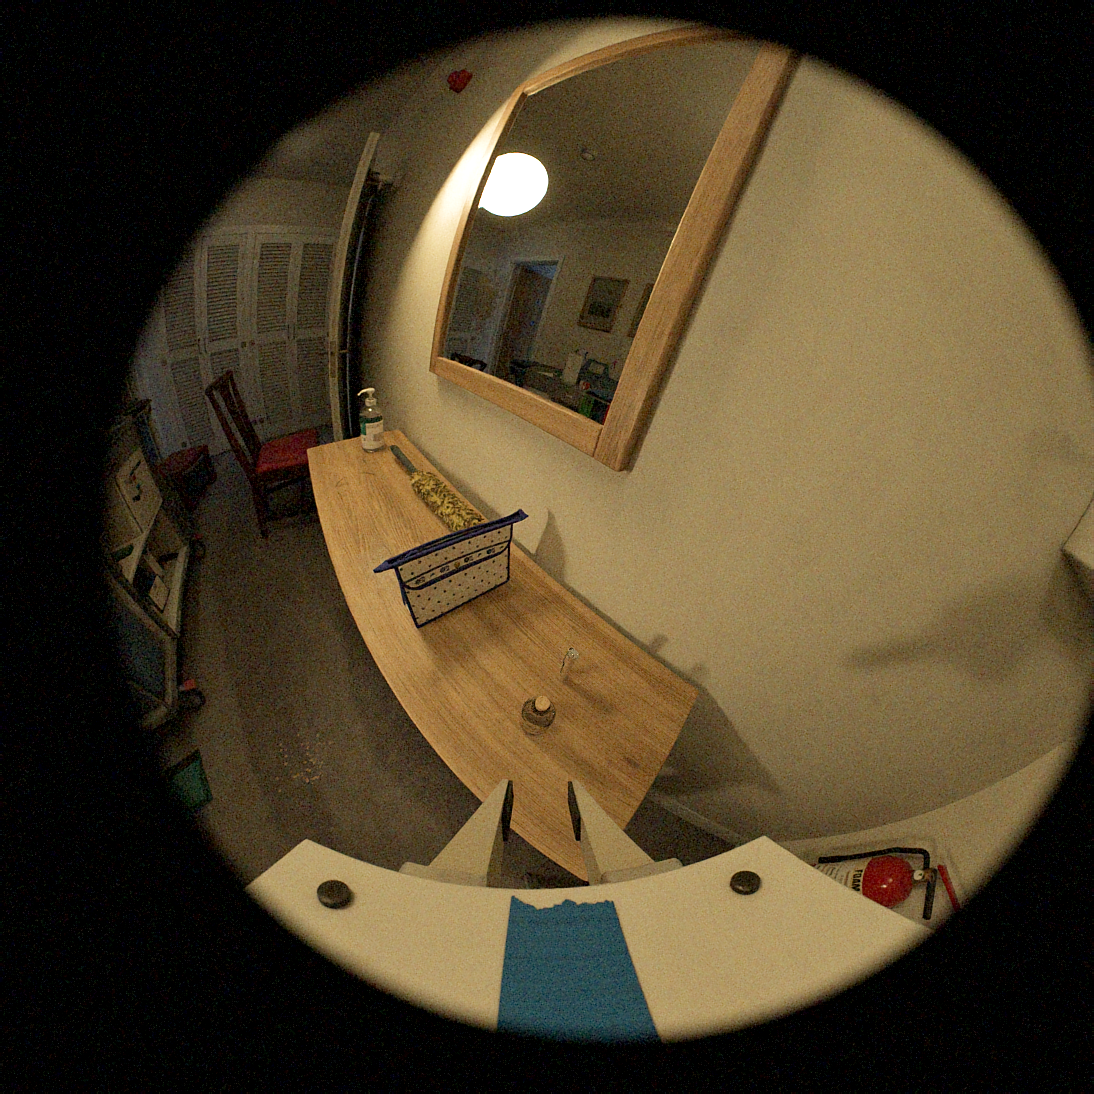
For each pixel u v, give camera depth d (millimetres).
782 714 359
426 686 280
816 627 292
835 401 208
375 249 635
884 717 252
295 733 432
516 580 483
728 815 573
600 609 505
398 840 375
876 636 245
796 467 255
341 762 469
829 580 268
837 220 118
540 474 468
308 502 1196
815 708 321
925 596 197
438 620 362
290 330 1077
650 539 391
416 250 466
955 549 165
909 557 203
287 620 692
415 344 592
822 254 148
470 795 604
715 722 450
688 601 391
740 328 231
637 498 380
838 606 269
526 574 503
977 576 149
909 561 204
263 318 789
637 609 453
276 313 870
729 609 358
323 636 755
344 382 1086
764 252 178
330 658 712
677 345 275
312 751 430
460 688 299
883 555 222
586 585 502
